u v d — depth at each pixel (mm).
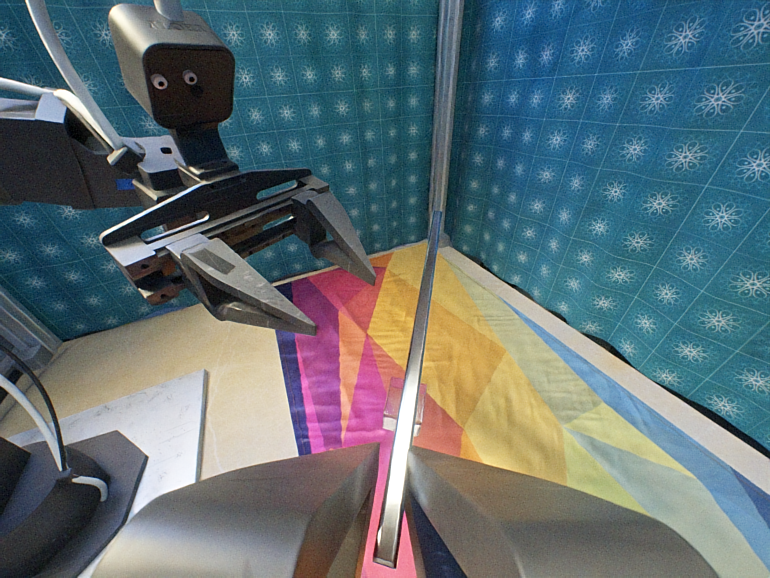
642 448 394
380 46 616
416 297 703
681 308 419
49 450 347
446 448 409
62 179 198
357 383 507
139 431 443
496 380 496
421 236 948
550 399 462
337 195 766
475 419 441
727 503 340
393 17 599
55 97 190
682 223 402
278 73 565
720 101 332
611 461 383
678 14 343
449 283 744
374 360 548
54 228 538
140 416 465
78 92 161
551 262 596
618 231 464
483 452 402
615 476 369
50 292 596
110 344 627
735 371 393
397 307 675
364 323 636
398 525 68
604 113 439
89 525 340
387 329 616
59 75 447
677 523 328
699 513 334
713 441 397
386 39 613
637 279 472
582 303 556
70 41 437
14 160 183
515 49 548
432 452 75
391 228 879
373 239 884
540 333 581
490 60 591
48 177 196
